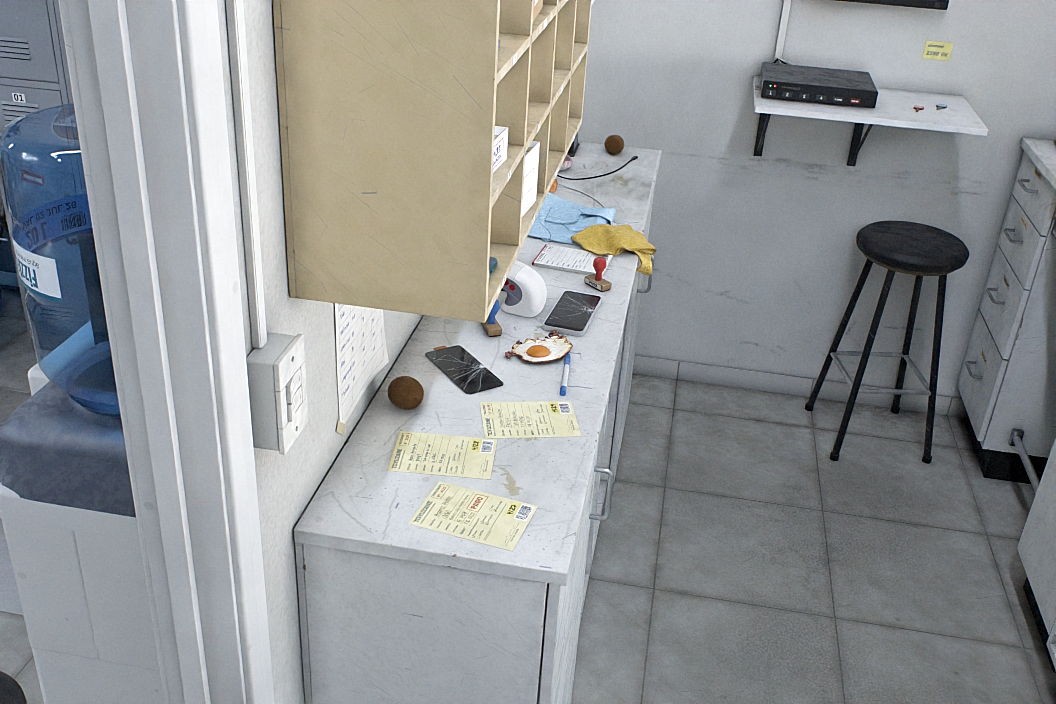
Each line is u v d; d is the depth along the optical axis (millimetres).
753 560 2790
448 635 1424
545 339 1876
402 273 1215
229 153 1045
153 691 1621
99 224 1011
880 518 2985
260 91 1099
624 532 2865
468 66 1090
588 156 2838
